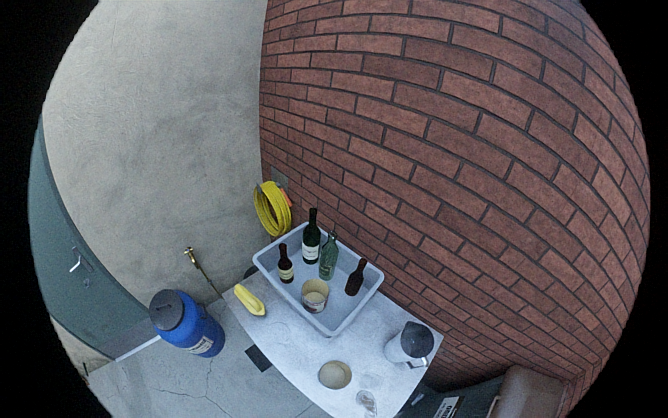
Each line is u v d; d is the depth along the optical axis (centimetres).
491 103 29.4
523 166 29.2
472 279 47.8
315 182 81.2
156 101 46.5
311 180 82.5
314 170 78.5
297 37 54.7
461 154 39.3
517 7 11.5
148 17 19.3
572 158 18.5
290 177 93.1
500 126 30.1
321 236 83.6
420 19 29.5
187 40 41.5
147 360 58.8
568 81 12.3
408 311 73.6
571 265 21.9
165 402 37.8
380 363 52.6
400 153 50.7
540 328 30.0
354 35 42.4
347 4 37.5
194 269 100.8
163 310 63.8
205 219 95.3
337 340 59.1
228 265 126.2
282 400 79.0
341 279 80.1
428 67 35.3
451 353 64.1
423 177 48.8
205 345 79.7
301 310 53.8
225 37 53.5
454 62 30.6
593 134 11.5
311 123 68.9
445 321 60.8
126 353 48.4
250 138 95.9
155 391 40.3
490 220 39.3
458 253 49.0
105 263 42.6
